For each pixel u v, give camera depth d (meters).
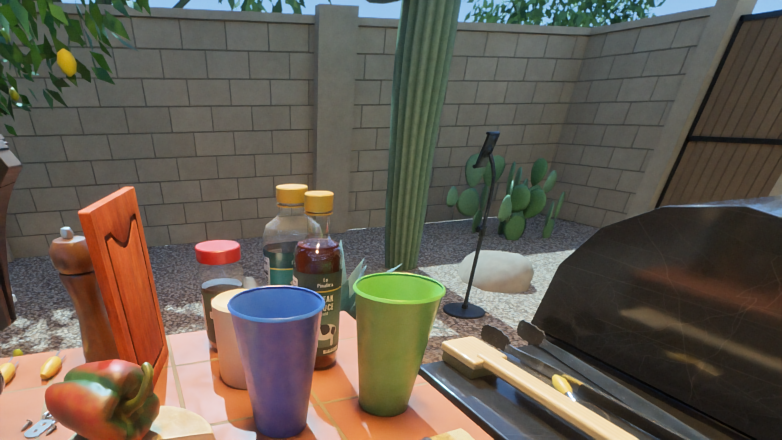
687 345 0.538
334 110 4.405
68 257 0.487
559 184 5.584
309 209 0.455
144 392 0.351
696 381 0.537
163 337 0.578
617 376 0.633
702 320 0.518
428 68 3.038
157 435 0.402
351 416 0.473
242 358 0.396
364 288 0.438
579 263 0.651
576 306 0.670
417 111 3.173
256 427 0.453
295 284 0.503
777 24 3.561
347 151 4.666
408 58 3.047
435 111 3.233
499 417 0.553
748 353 0.483
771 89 3.668
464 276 3.656
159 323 0.561
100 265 0.386
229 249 0.522
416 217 3.643
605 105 4.869
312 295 0.401
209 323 0.578
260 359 0.377
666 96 4.316
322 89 4.268
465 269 3.707
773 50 3.612
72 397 0.341
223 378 0.529
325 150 4.592
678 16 4.085
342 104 4.397
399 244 3.777
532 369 0.653
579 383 0.587
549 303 0.714
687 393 0.549
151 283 0.532
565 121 5.343
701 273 0.509
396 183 3.519
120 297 0.427
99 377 0.349
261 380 0.393
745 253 0.468
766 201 0.498
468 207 4.870
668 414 0.520
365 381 0.454
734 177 4.007
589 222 5.313
